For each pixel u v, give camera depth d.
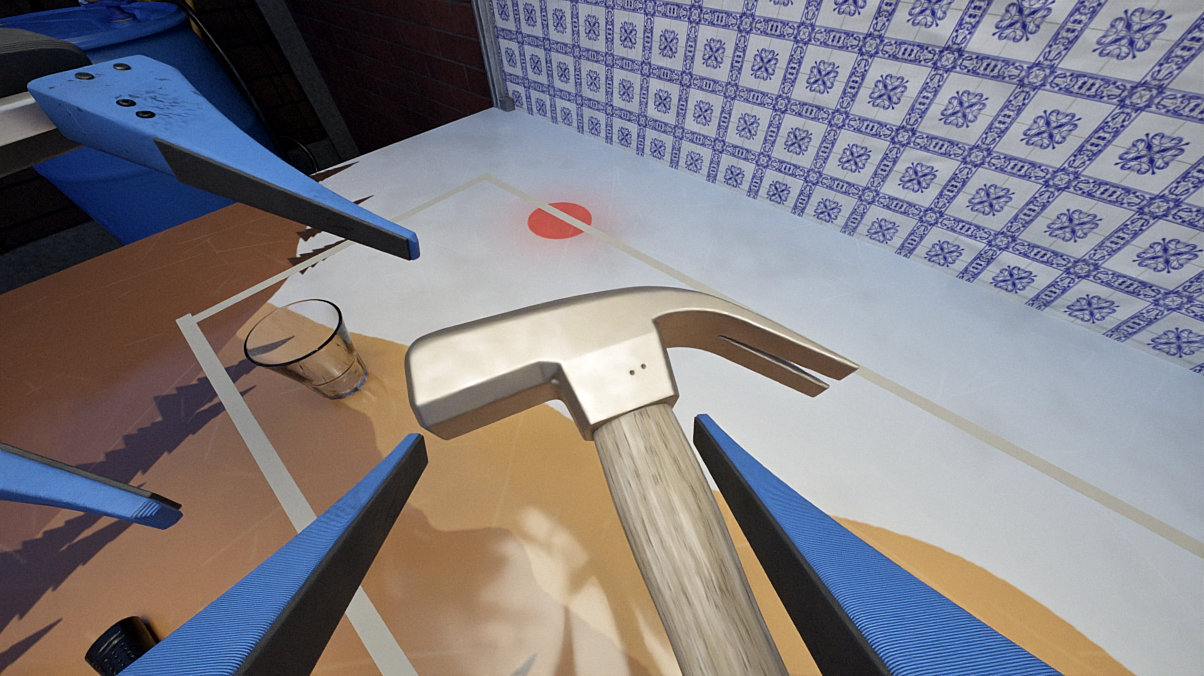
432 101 1.362
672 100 0.703
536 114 0.960
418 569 0.330
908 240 0.587
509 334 0.117
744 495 0.087
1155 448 0.398
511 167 0.794
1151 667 0.284
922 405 0.432
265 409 0.430
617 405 0.110
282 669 0.056
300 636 0.060
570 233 0.644
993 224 0.508
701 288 0.557
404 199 0.715
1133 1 0.344
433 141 0.875
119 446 0.401
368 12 1.282
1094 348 0.485
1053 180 0.447
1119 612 0.307
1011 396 0.440
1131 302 0.464
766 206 0.698
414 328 0.508
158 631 0.300
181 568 0.329
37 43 0.120
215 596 0.316
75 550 0.337
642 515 0.099
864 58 0.494
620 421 0.109
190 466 0.387
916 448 0.400
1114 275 0.460
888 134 0.525
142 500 0.070
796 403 0.435
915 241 0.581
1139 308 0.462
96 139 0.127
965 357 0.476
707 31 0.596
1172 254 0.419
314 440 0.406
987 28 0.412
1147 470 0.383
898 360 0.474
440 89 1.287
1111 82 0.379
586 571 0.329
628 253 0.609
